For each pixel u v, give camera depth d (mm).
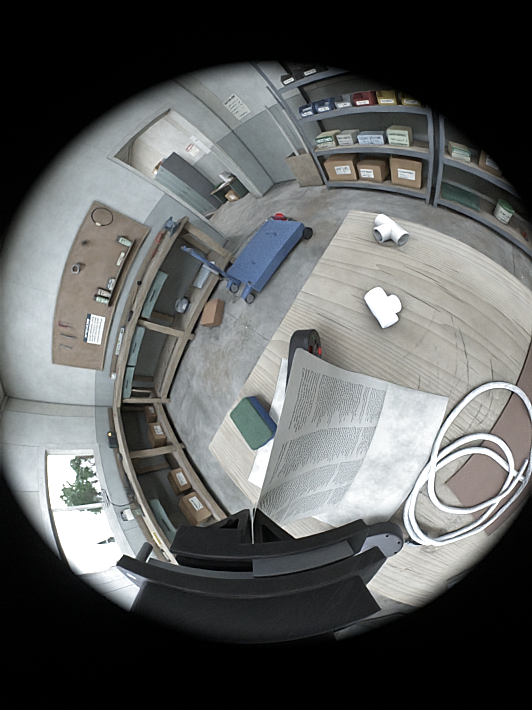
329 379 123
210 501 1310
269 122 657
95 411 1600
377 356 218
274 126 713
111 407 1919
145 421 2250
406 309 198
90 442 1177
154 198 1053
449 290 154
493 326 102
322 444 131
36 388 708
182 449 1922
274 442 77
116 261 1178
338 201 1187
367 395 156
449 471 113
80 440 1062
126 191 762
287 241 1233
